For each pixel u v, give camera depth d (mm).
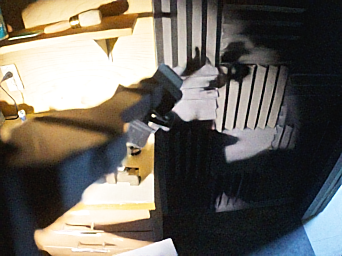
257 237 1290
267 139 1052
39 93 879
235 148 1083
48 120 205
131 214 639
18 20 693
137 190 608
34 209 129
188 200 1329
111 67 834
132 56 812
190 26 742
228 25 749
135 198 588
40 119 208
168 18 708
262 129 1024
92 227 648
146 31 759
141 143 446
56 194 120
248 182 1231
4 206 109
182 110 921
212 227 1370
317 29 732
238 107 965
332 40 767
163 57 814
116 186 620
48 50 773
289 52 814
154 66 840
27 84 850
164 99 353
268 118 1004
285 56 808
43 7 678
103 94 901
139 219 657
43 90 872
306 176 1278
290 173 1244
